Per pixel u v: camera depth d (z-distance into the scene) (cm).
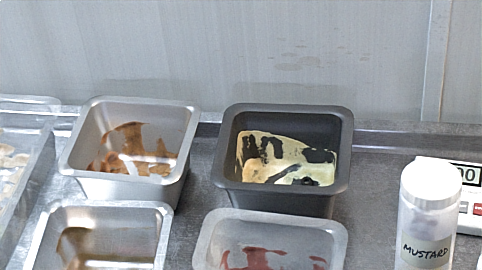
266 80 131.7
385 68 125.3
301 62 127.9
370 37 122.1
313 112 124.2
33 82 143.2
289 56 127.6
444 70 123.3
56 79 141.5
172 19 127.6
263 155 130.9
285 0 120.9
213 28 127.1
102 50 134.9
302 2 120.5
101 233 121.2
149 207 116.6
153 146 135.2
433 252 102.2
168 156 135.3
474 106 126.5
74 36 134.2
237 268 118.8
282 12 122.4
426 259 103.2
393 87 127.3
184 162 121.2
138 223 118.6
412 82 126.0
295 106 125.3
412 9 117.5
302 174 129.5
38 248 114.8
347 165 116.3
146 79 137.1
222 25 126.3
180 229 126.4
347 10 119.8
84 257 124.4
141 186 122.5
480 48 119.4
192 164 134.6
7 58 140.7
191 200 129.8
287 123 126.5
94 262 124.1
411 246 102.7
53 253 118.7
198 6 124.9
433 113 128.8
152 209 116.5
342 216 123.5
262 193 118.0
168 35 129.9
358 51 124.2
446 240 101.2
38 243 115.4
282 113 125.5
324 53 125.8
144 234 119.7
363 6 118.8
